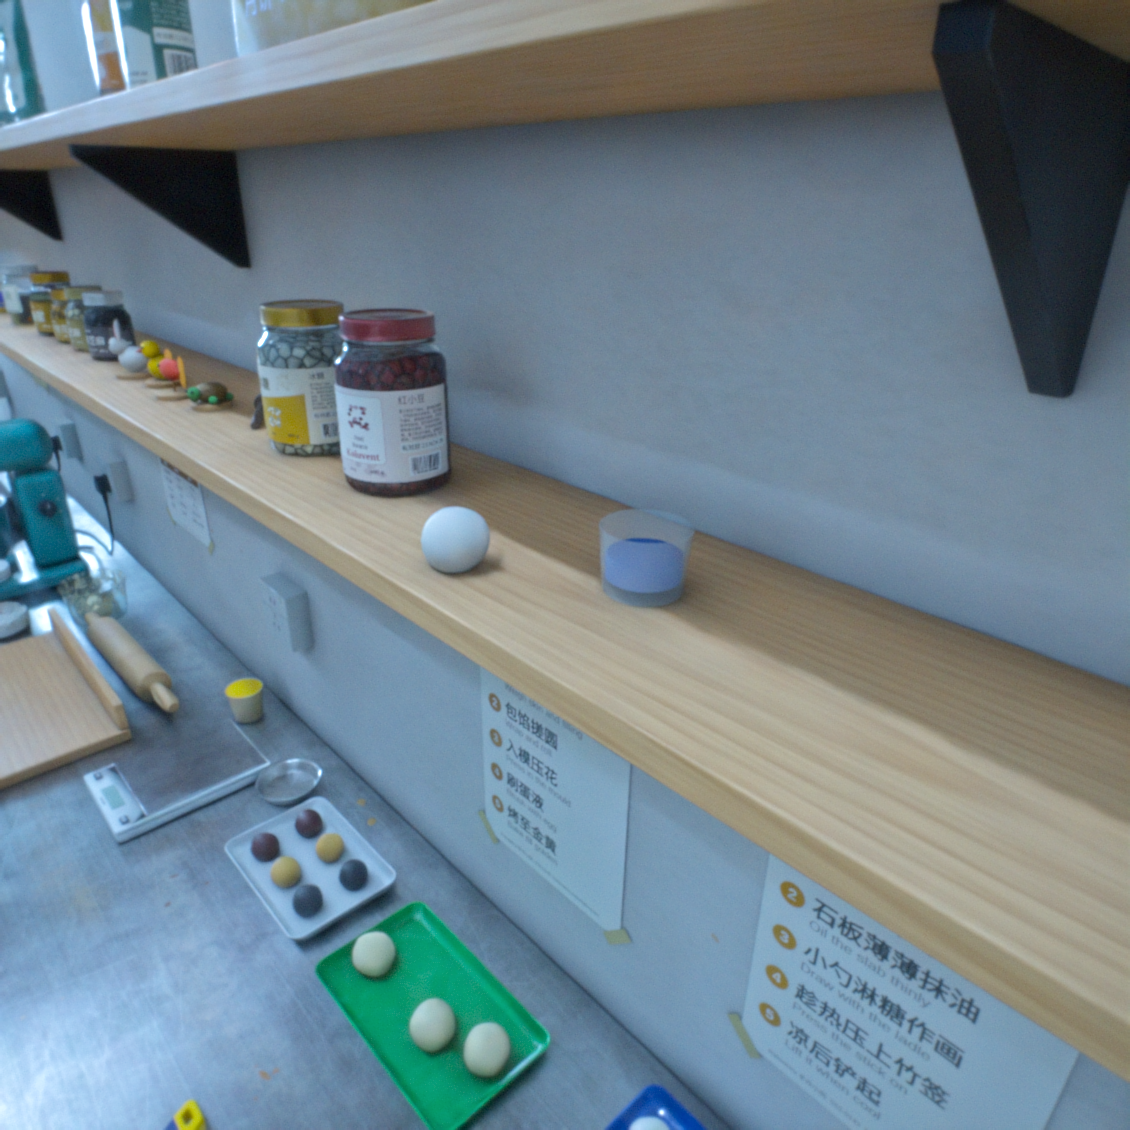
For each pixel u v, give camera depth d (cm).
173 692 133.1
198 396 82.1
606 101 42.8
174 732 123.1
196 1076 74.5
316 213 80.6
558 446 63.2
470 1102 72.6
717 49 28.0
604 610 43.7
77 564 170.9
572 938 83.1
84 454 192.6
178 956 86.5
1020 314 30.8
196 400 83.9
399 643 93.7
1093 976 23.0
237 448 70.9
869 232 40.7
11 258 194.4
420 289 71.0
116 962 85.6
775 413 47.8
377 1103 72.7
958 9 20.7
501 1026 79.6
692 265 49.2
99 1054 76.2
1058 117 25.0
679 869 66.7
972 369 38.9
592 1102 73.1
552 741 75.2
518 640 40.6
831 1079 59.9
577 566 48.9
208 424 78.3
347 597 101.0
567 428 61.8
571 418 61.1
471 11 29.5
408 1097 71.5
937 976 50.2
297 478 63.5
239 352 104.9
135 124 58.4
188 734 118.9
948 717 34.9
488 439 69.7
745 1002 64.9
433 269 68.8
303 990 83.1
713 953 66.5
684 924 68.3
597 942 79.6
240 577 130.2
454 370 70.6
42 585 165.0
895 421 42.5
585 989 84.1
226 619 142.5
